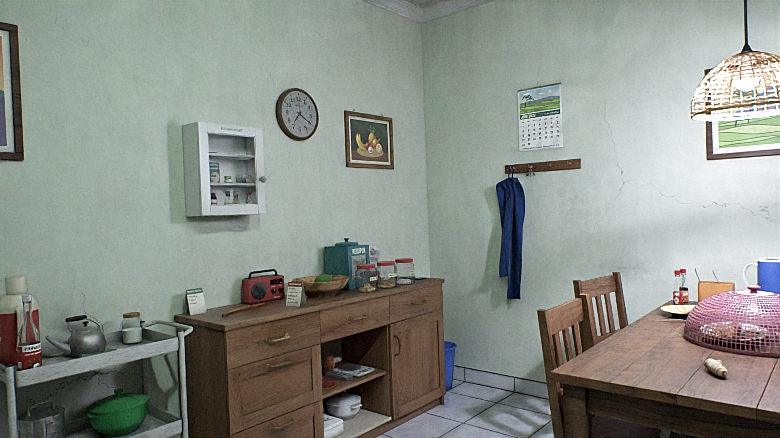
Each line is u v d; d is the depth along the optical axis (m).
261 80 2.944
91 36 2.284
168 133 2.536
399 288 3.113
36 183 2.120
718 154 2.820
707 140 2.850
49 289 2.149
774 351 1.815
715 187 2.850
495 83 3.673
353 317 2.837
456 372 3.970
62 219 2.188
